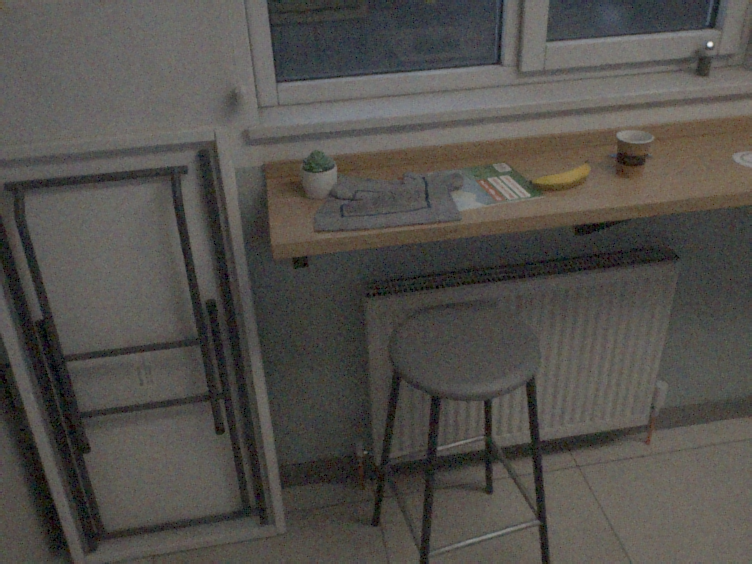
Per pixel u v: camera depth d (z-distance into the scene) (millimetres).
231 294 1735
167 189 1627
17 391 1883
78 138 1554
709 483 2170
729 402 2357
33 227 1613
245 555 2011
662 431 2367
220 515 2007
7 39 1445
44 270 1657
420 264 1890
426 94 1772
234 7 1486
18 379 1729
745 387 2350
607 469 2234
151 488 1950
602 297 1923
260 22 1628
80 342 1743
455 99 1728
